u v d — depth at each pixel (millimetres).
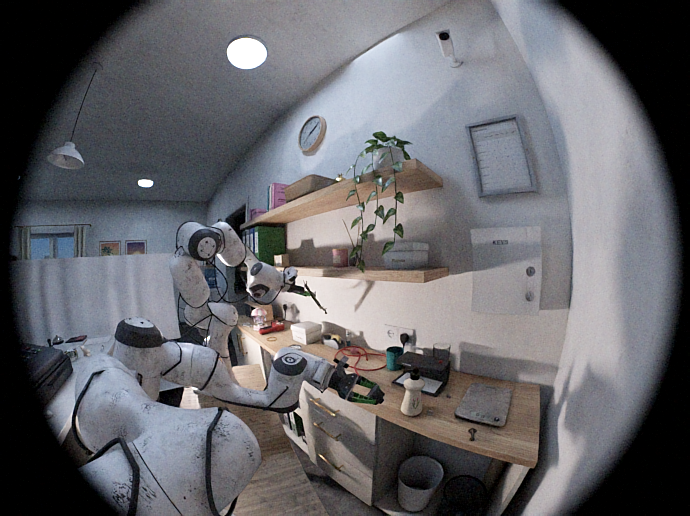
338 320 1350
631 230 153
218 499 103
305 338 1248
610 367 180
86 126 934
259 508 265
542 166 538
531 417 413
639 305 132
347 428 770
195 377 380
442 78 749
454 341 839
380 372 894
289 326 1611
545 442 378
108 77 649
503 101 586
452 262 844
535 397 492
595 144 215
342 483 834
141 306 1297
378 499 713
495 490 500
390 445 735
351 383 584
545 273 572
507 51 500
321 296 1455
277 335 1403
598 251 281
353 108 1164
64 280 792
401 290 1028
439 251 884
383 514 680
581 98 206
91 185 1964
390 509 649
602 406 168
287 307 1768
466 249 798
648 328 108
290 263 1711
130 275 1237
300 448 1243
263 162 2073
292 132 1664
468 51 620
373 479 680
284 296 1812
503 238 624
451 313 852
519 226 636
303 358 585
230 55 889
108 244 2804
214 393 417
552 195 529
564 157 430
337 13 734
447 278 863
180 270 570
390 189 917
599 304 267
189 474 100
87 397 117
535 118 514
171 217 3869
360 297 1213
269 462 414
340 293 1324
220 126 1792
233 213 2832
